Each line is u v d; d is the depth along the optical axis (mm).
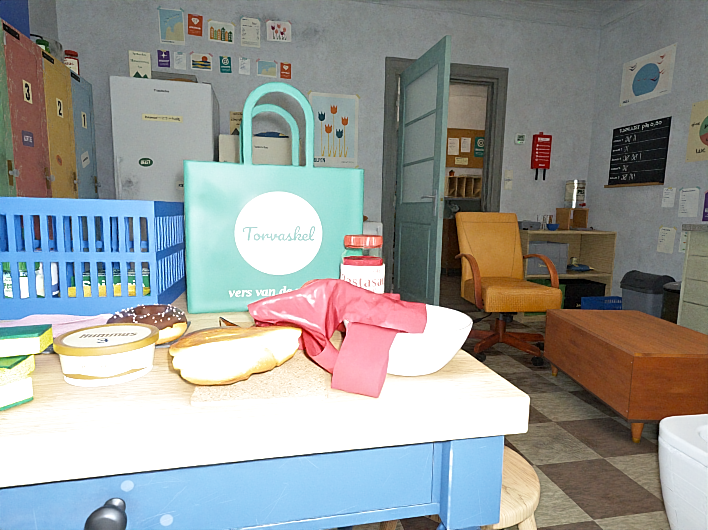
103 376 477
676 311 2992
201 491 447
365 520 493
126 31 3331
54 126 2200
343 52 3682
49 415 413
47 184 2109
